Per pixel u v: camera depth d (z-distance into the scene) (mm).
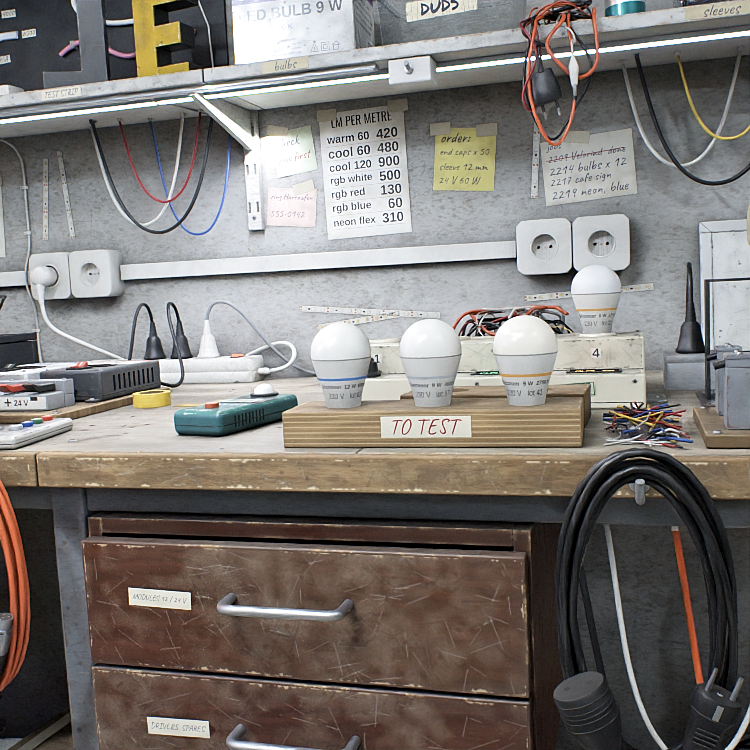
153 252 1613
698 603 1416
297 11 1300
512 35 1166
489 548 1208
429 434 818
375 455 801
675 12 1108
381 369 1124
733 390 765
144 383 1324
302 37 1303
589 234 1356
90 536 922
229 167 1554
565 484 754
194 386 1482
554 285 1422
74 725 980
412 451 807
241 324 1581
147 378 1336
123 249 1630
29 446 943
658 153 1356
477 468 774
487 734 810
